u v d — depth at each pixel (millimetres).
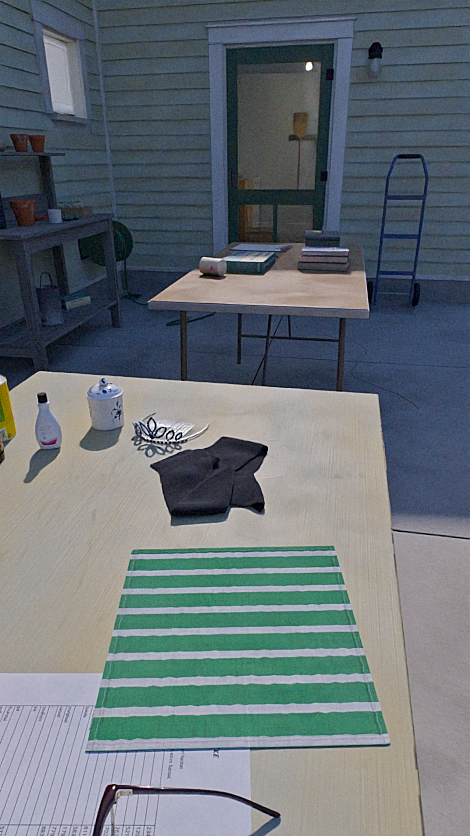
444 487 2140
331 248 2409
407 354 3589
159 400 1074
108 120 4778
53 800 403
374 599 585
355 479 804
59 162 4093
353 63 4246
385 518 717
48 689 488
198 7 4296
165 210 5020
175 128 4702
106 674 500
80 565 638
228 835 382
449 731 1230
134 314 4572
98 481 805
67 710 469
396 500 2062
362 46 4187
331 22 4155
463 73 4137
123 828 386
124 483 799
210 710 467
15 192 3592
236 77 4456
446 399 2918
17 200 3203
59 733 451
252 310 1839
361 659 514
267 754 434
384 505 744
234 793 407
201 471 805
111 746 439
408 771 421
